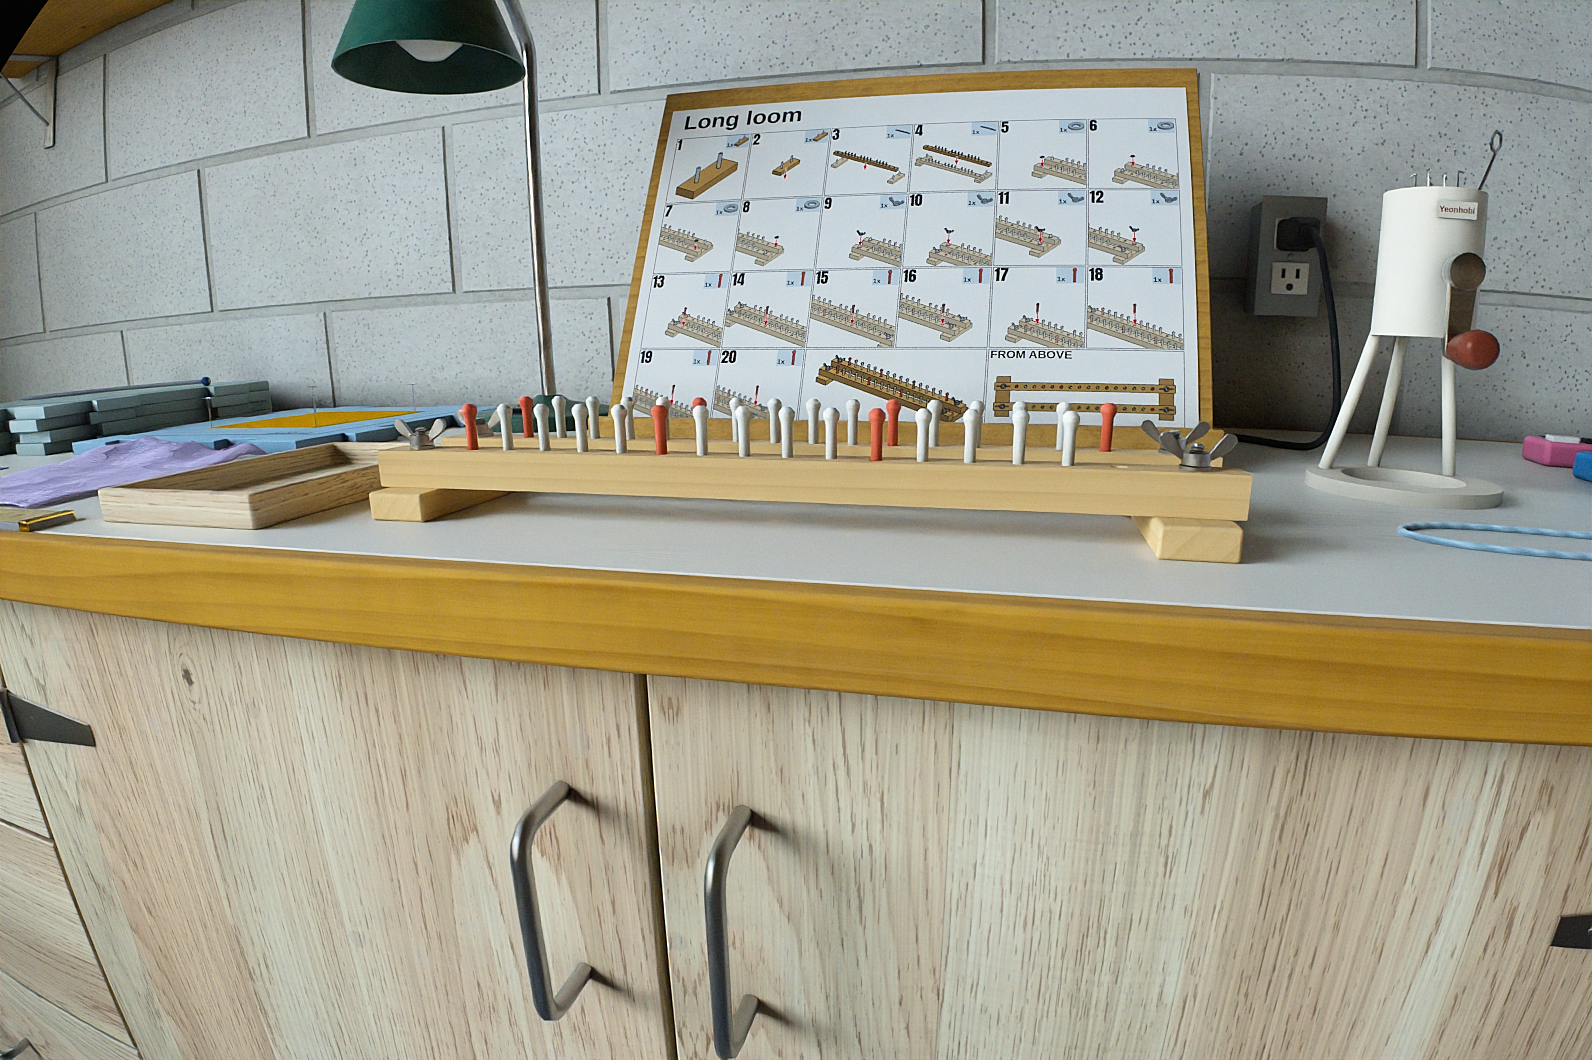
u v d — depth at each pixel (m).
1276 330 0.766
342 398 1.021
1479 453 0.638
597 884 0.368
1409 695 0.239
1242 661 0.248
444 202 0.919
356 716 0.375
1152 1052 0.328
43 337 1.128
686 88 0.830
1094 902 0.315
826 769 0.325
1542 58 0.638
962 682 0.271
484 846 0.378
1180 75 0.600
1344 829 0.284
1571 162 0.657
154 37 0.947
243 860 0.426
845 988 0.353
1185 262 0.566
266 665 0.381
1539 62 0.640
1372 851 0.284
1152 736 0.292
